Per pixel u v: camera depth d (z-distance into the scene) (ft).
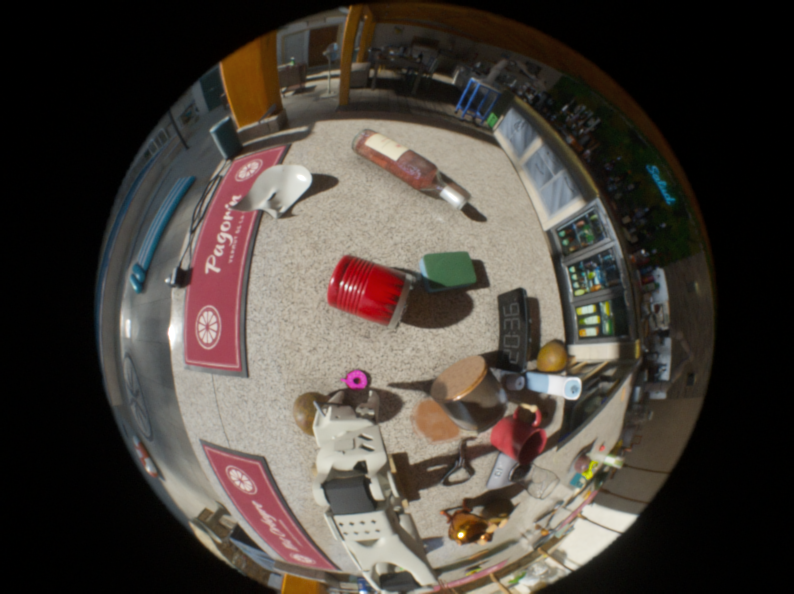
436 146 1.411
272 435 0.813
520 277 1.322
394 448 0.956
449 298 1.165
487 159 1.538
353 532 0.217
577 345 4.757
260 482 0.682
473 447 1.047
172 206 2.619
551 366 1.044
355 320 1.034
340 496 0.281
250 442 0.757
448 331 1.131
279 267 0.984
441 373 1.065
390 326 0.895
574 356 4.856
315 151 1.154
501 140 6.445
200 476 1.805
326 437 0.509
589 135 2.789
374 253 1.114
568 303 5.188
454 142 1.486
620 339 3.058
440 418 1.038
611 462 1.241
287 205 1.028
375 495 0.296
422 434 1.003
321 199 1.100
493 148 1.632
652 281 2.521
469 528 0.615
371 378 1.003
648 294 2.344
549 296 1.374
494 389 0.796
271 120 0.923
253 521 0.499
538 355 1.176
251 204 0.938
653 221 1.931
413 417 1.011
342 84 3.872
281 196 1.032
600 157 3.159
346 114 1.308
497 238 1.333
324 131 1.211
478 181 1.418
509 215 1.419
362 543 0.212
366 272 0.805
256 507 0.584
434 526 0.864
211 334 0.802
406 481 0.924
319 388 0.935
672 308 1.682
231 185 0.943
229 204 0.927
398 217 1.185
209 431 0.667
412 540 0.250
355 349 1.010
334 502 0.268
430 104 6.321
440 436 1.019
